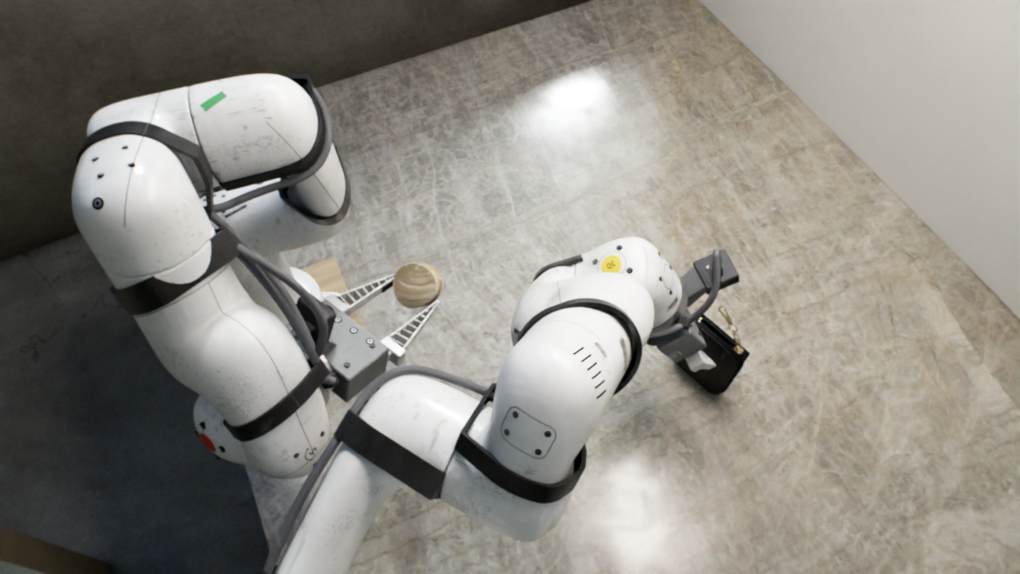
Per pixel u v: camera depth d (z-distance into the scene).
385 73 1.229
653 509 0.821
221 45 1.909
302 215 0.689
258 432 0.512
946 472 0.844
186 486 1.745
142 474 1.761
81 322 2.000
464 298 0.978
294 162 0.540
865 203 1.071
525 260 1.013
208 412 0.571
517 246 1.026
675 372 0.917
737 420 0.881
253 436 0.513
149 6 1.731
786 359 0.927
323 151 0.556
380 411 0.501
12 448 1.796
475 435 0.486
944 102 0.939
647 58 1.250
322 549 0.489
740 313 0.965
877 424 0.877
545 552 0.795
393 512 0.819
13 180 1.924
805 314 0.964
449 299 0.977
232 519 1.701
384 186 1.088
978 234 0.969
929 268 1.006
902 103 1.003
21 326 1.992
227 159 0.513
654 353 0.932
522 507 0.467
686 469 0.847
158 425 1.832
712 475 0.843
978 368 0.919
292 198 0.696
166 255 0.455
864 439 0.867
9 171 1.897
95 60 1.772
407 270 0.746
